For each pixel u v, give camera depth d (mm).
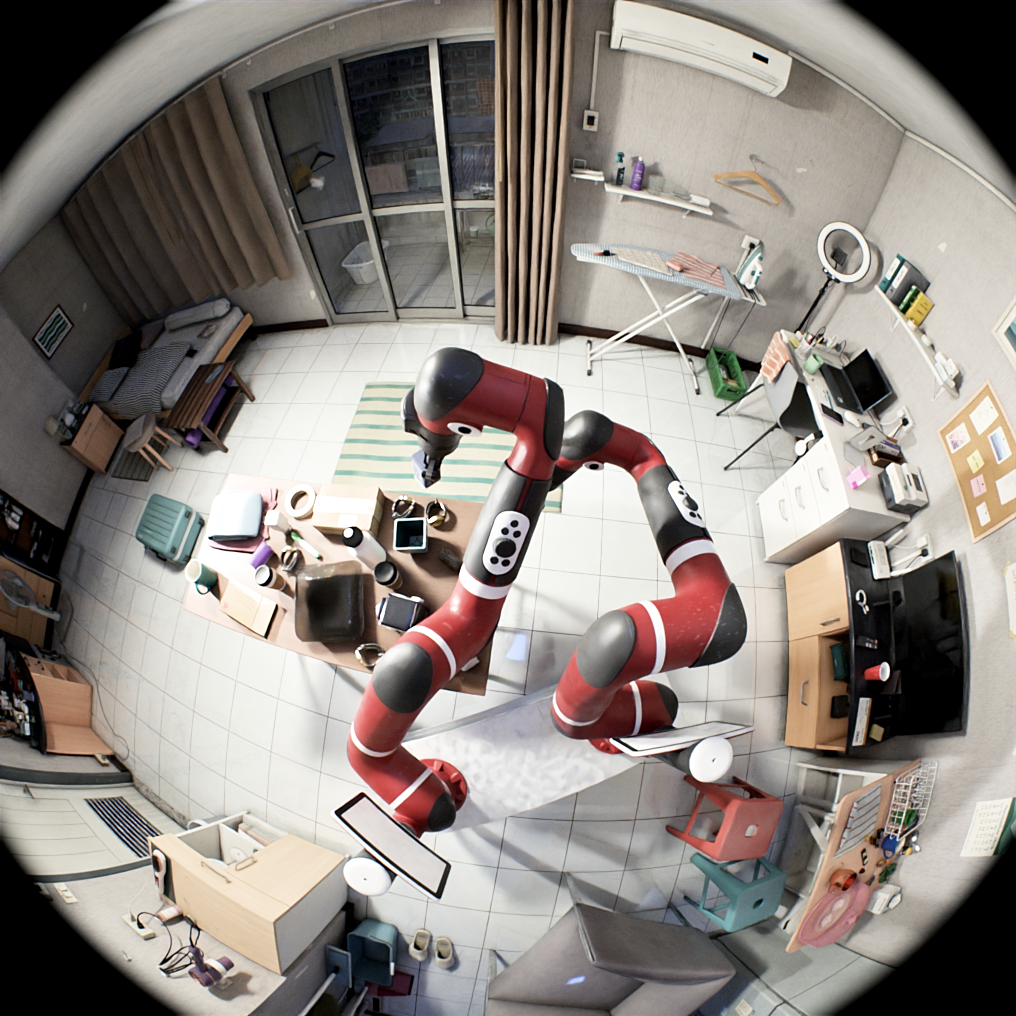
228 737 1361
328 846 1159
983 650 479
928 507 959
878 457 1177
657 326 2302
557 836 1233
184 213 1303
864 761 919
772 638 1589
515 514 518
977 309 461
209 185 1235
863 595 1125
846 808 614
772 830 825
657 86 860
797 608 1507
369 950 842
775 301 1825
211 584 979
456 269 2185
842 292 1460
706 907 939
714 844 868
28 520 1381
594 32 642
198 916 379
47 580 1433
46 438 1447
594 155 1317
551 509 1912
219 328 2179
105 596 1628
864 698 929
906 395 1083
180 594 1686
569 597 1726
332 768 1354
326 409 2234
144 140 669
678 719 995
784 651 1552
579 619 1680
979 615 552
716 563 502
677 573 530
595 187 1494
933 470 928
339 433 2146
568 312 2344
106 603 1606
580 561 1801
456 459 2046
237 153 1070
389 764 646
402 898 1052
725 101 809
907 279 795
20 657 695
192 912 380
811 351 1412
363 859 389
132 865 413
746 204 1319
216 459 2095
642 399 2242
